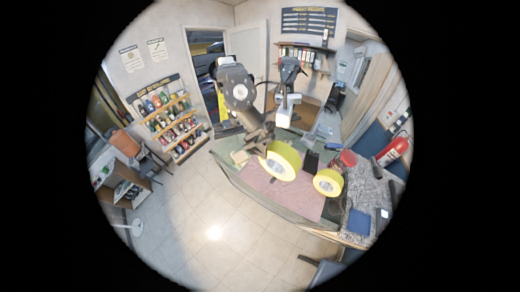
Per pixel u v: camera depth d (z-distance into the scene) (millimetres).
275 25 965
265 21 842
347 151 328
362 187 300
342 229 200
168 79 959
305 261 439
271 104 1798
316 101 1362
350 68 1822
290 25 852
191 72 1228
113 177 563
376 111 753
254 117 217
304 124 1599
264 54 1259
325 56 905
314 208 307
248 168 489
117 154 627
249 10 909
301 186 393
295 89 1592
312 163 439
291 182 415
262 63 1393
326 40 653
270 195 381
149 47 543
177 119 1204
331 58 866
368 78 901
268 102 1810
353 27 377
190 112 1334
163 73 883
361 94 1168
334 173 287
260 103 2020
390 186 206
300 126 1681
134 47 398
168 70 920
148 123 914
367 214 187
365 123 992
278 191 391
